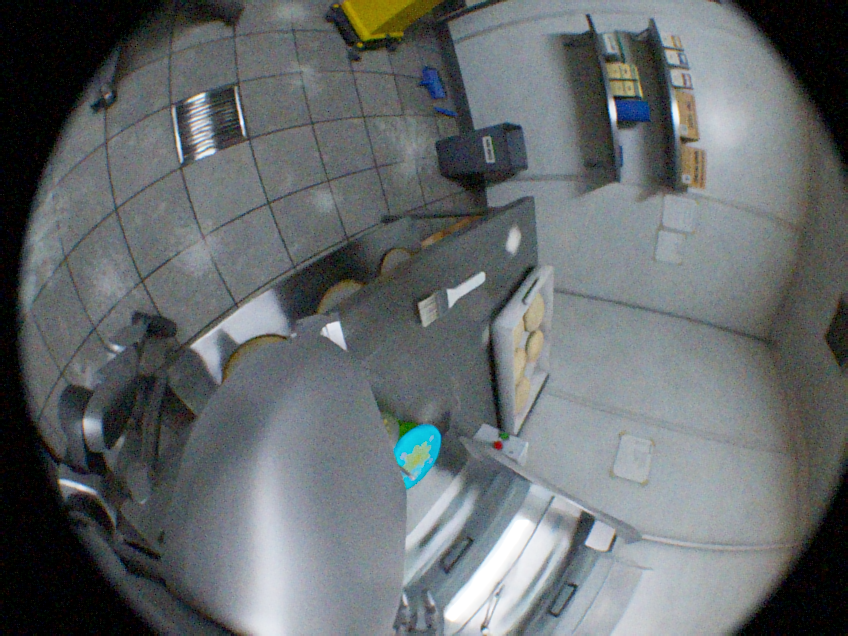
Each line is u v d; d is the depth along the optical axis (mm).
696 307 1144
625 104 701
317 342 60
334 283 870
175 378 428
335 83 744
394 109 1055
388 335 385
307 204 887
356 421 55
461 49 1046
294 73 575
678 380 924
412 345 436
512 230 673
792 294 446
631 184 1079
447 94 1311
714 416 667
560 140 1191
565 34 659
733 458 454
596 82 801
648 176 978
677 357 1037
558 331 1496
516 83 1075
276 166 720
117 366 162
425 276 426
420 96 1152
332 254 835
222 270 666
